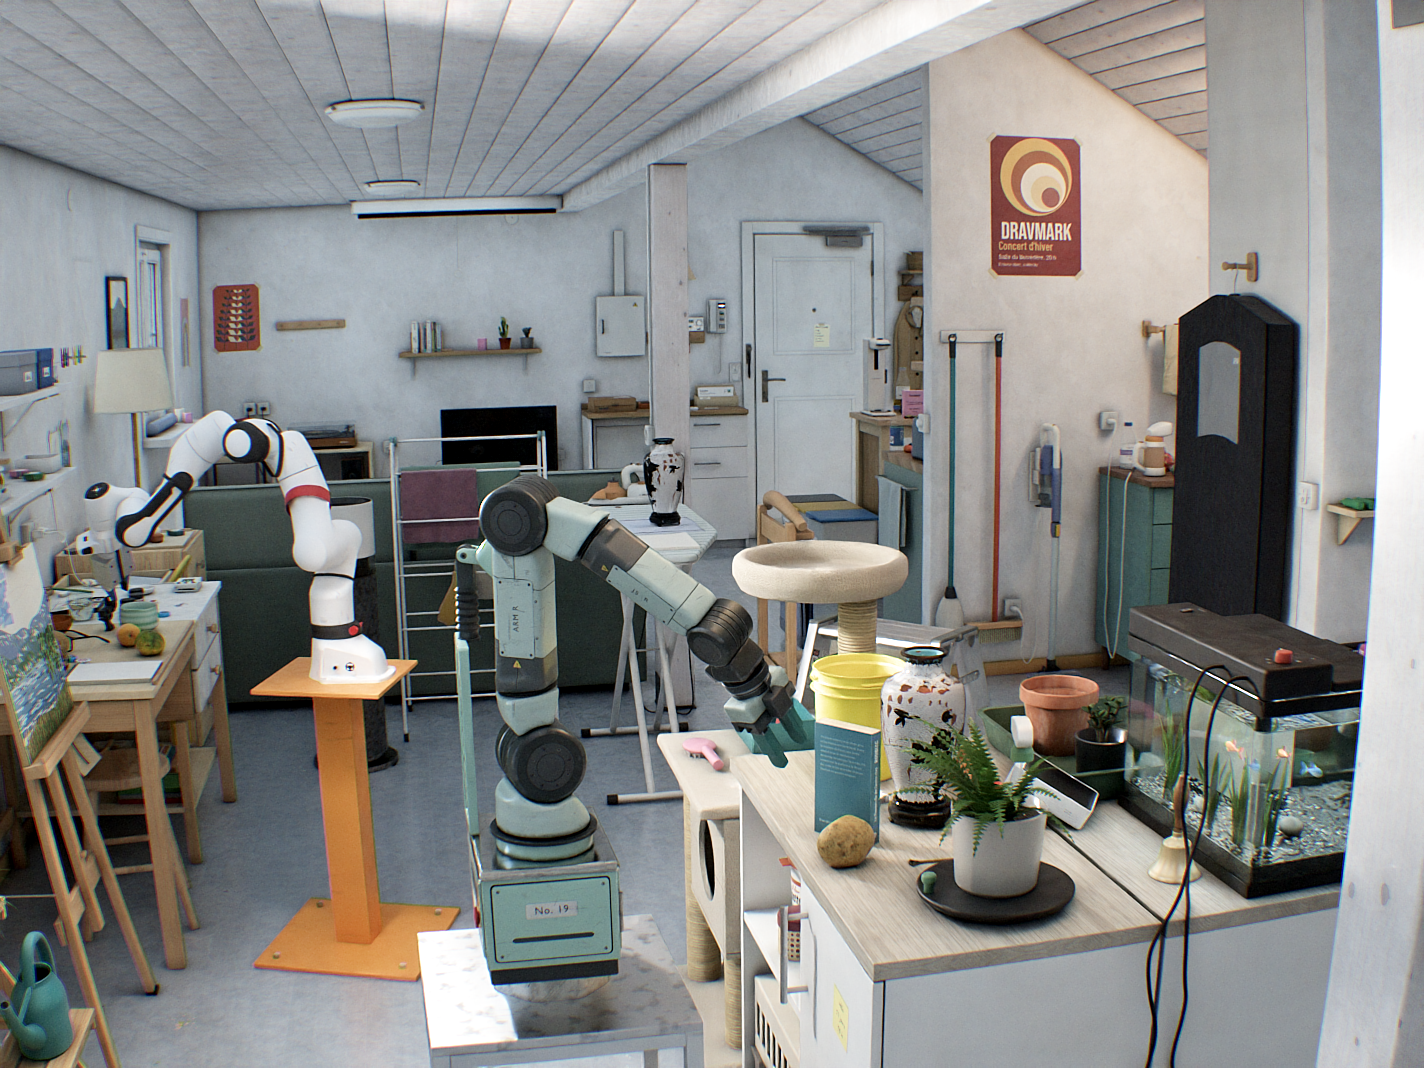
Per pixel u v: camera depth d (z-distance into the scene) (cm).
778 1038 268.8
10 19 245.5
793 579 300.1
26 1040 250.2
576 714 598.0
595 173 738.5
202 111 407.8
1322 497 411.3
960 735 219.1
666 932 393.0
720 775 323.1
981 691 411.4
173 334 794.7
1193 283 640.4
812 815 249.7
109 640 398.8
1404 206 132.1
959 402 626.2
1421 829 133.6
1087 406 638.7
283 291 912.1
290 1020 337.6
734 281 971.4
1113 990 201.8
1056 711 273.1
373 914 382.5
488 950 214.3
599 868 215.9
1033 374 631.1
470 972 231.1
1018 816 210.8
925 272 621.3
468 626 225.8
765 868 285.0
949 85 603.3
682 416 585.4
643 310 952.2
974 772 211.7
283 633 593.6
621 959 236.7
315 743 557.4
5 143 439.3
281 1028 333.3
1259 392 420.3
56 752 296.7
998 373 621.9
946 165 608.6
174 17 262.6
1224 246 456.5
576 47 332.2
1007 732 273.5
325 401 928.9
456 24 294.5
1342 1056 145.8
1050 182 619.0
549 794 216.8
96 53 293.1
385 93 397.3
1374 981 140.7
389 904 406.1
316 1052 322.7
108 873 333.7
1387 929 138.8
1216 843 217.8
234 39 293.4
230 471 922.9
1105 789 251.6
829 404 996.7
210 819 472.5
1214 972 205.2
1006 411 631.2
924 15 260.5
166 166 573.6
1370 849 142.2
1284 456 421.8
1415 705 134.7
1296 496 424.7
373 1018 340.8
